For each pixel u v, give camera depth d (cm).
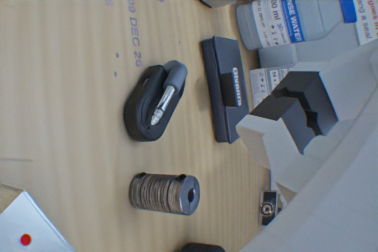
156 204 17.6
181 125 24.5
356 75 6.3
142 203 18.4
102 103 17.8
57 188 14.8
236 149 33.9
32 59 14.3
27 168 13.6
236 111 30.0
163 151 22.3
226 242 30.8
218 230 29.2
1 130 12.7
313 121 7.6
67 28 16.1
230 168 32.2
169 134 23.1
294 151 5.4
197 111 26.9
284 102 7.4
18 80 13.6
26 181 13.5
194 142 26.0
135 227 19.2
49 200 14.4
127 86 19.7
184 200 16.8
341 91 6.9
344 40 38.3
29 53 14.1
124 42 19.8
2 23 13.0
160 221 21.4
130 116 18.6
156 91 19.9
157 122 18.3
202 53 28.8
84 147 16.5
